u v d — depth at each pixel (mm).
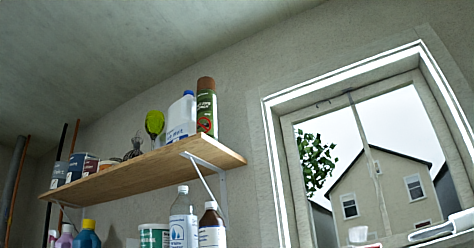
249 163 882
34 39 971
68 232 1050
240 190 857
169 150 744
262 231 746
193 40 1136
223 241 645
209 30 1095
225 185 890
